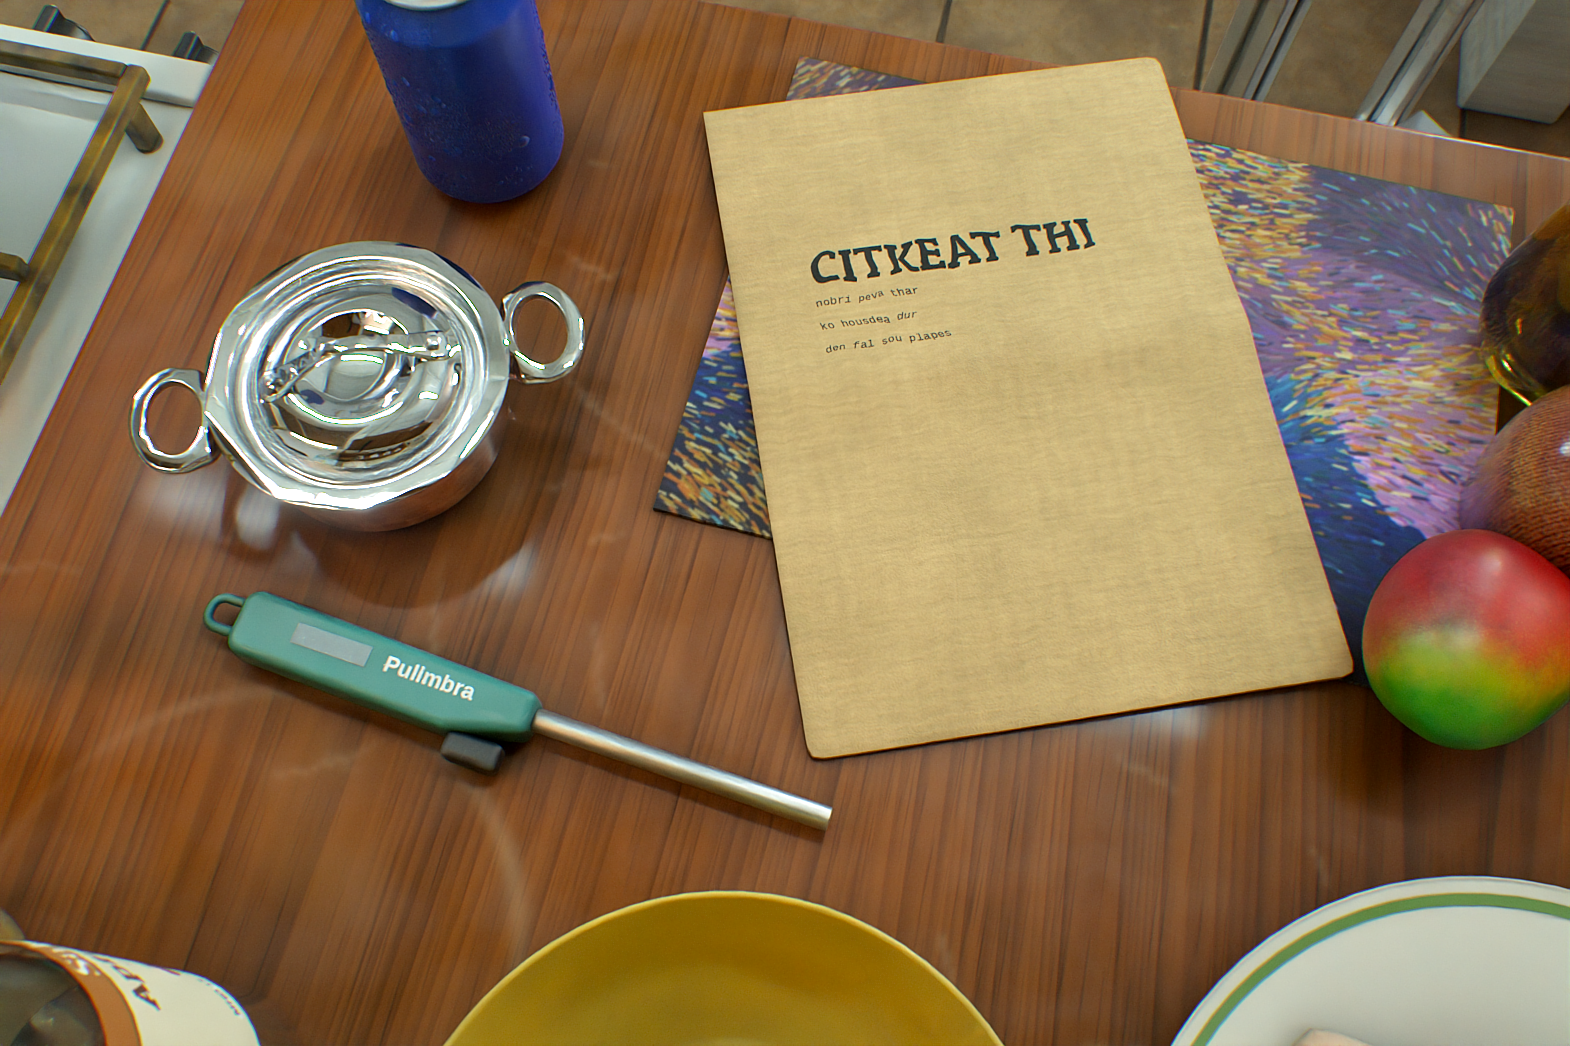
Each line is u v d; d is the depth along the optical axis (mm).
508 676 541
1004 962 501
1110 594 547
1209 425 574
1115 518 559
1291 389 584
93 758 529
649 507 567
